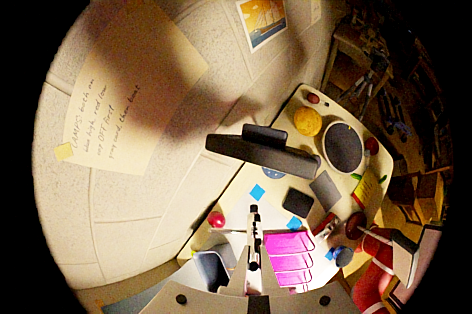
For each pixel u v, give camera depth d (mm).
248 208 465
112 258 135
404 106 612
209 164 327
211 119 237
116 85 69
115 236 141
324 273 307
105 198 107
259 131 148
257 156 130
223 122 273
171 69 113
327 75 902
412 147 524
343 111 409
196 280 433
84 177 65
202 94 183
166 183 228
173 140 190
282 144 140
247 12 119
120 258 165
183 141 210
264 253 106
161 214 262
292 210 406
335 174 387
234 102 265
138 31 51
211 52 142
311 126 375
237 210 477
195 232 515
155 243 300
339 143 364
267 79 300
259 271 395
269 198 450
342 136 363
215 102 217
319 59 570
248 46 181
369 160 338
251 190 475
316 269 325
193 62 129
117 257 153
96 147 75
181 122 183
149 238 260
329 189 383
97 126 68
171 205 281
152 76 100
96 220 93
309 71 543
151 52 80
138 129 123
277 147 138
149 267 343
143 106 113
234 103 266
